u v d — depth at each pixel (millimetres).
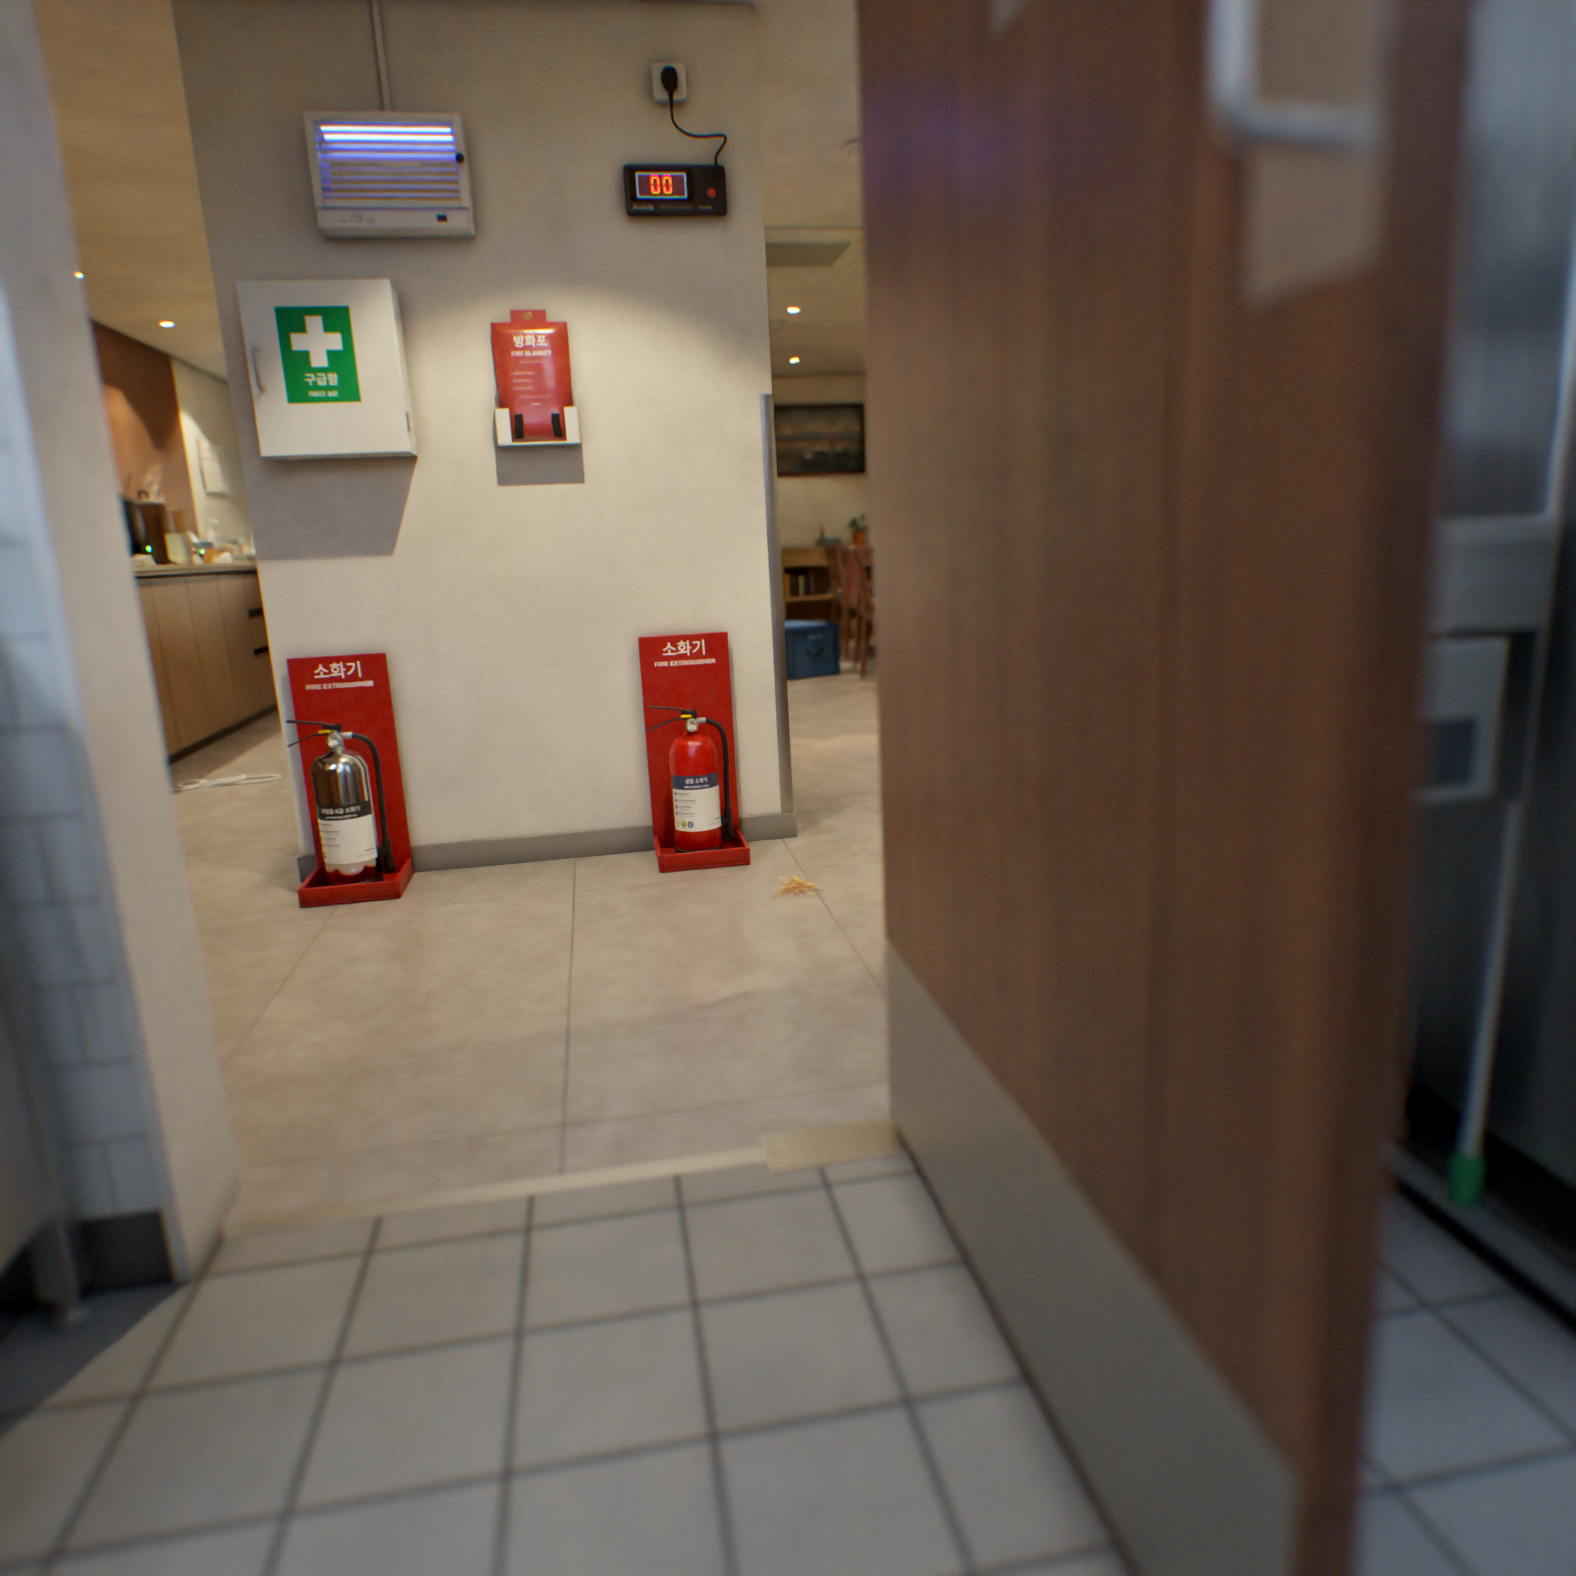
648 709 3105
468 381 2870
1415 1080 1465
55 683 1211
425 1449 1100
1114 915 846
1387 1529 964
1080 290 813
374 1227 1469
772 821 3261
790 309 6550
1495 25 1202
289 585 2896
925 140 1124
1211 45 627
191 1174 1404
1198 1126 746
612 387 2936
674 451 2999
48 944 1267
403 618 2964
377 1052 1988
